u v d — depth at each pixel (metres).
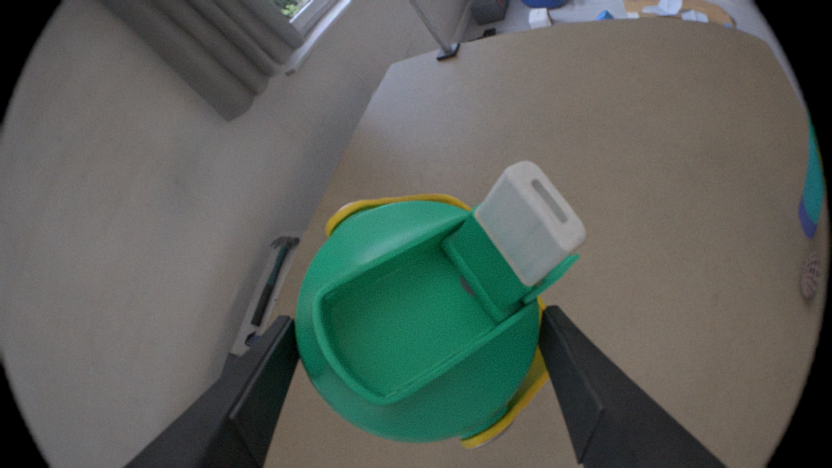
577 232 0.064
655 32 0.607
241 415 0.063
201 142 1.108
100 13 0.640
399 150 0.845
